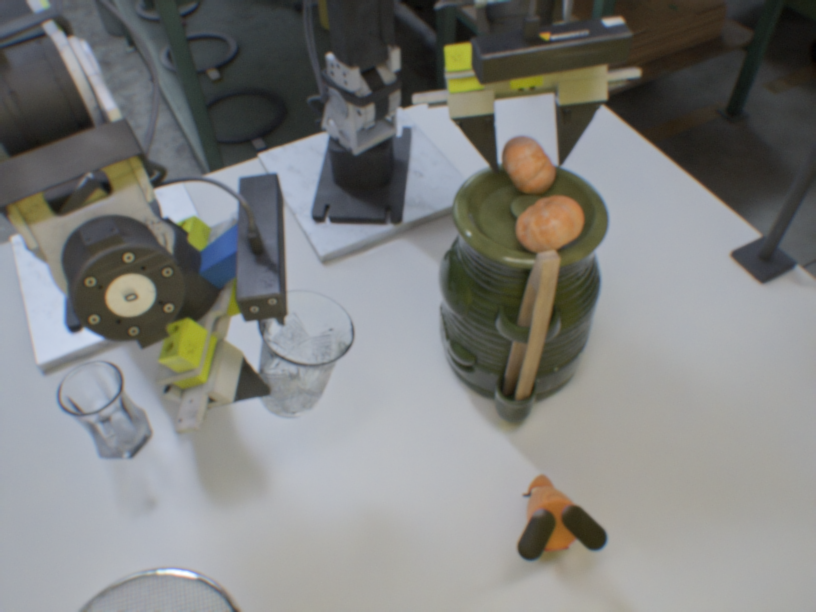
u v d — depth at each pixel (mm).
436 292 899
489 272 651
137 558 686
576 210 598
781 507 702
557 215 590
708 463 736
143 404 801
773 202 2099
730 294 884
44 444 771
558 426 769
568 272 639
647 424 768
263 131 2001
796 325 849
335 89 877
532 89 604
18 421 790
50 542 699
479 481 730
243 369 530
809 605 641
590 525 612
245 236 480
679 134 2322
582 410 781
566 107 620
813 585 652
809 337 837
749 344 833
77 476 745
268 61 2263
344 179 987
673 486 720
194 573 670
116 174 398
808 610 638
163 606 653
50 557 689
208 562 682
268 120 2055
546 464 740
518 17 581
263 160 1056
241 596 661
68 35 409
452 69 605
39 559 688
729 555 673
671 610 642
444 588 661
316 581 668
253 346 850
